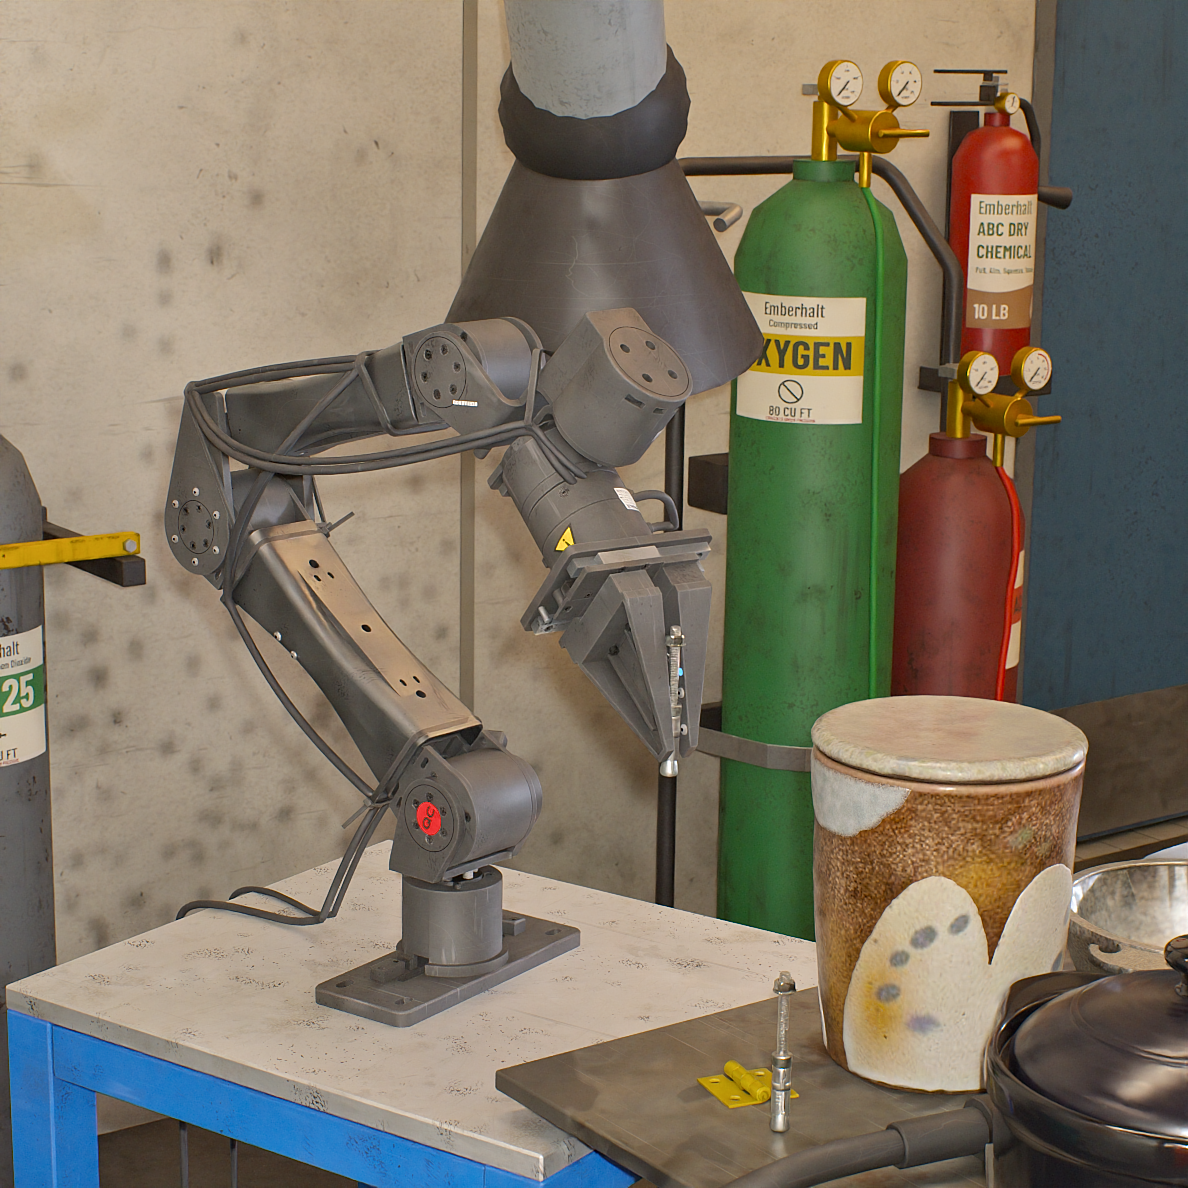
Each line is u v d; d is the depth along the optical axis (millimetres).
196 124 3177
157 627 3274
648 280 2486
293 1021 1557
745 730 3387
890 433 3309
